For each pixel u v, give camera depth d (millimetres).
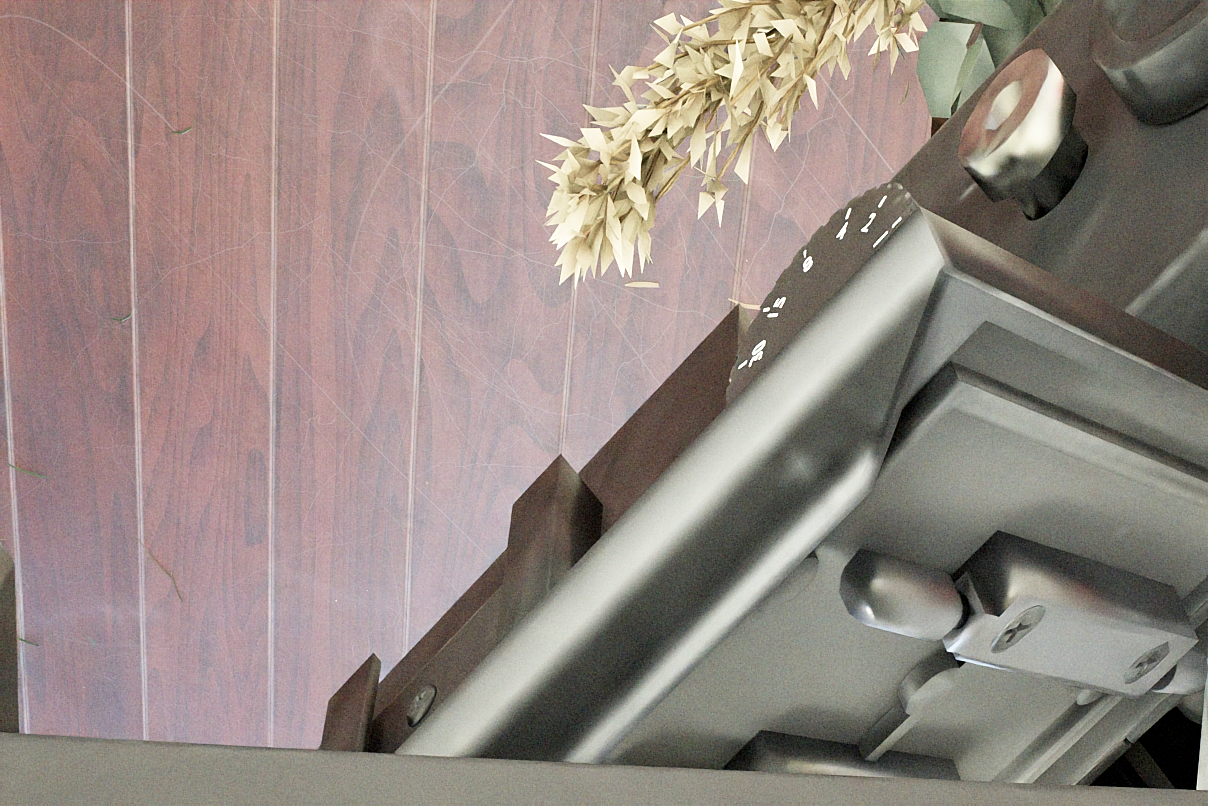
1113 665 142
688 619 110
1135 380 122
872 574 122
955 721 145
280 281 1524
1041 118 161
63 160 1532
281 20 1436
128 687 1730
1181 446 134
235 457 1601
